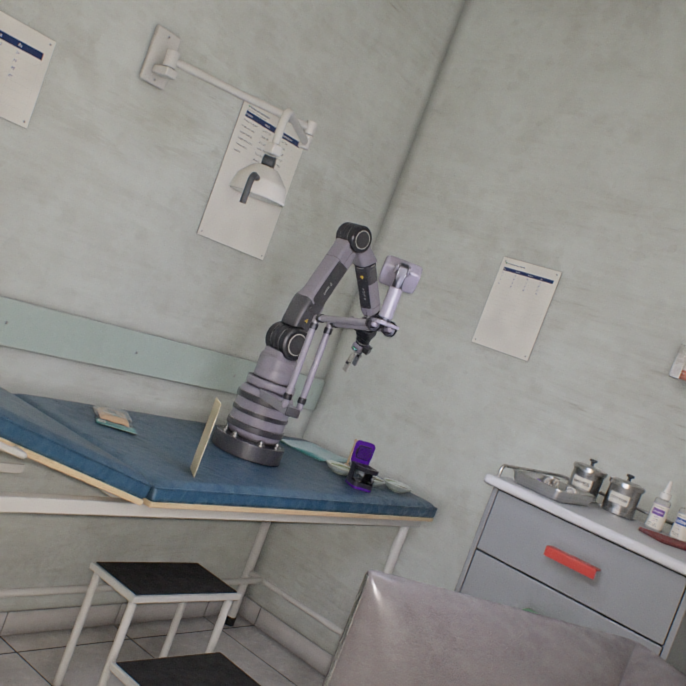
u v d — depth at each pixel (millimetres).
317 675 3010
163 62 2273
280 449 2523
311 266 3013
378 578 1718
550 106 2929
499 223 2959
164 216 2481
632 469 2570
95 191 2292
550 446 2722
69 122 2179
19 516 2429
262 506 2175
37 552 2514
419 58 3104
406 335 3090
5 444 1522
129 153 2333
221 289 2730
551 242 2840
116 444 2082
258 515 2218
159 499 1898
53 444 1646
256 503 2151
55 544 2553
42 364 2332
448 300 3018
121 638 2227
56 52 2101
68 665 2472
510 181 2964
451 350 2977
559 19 2968
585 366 2703
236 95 2368
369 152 3057
